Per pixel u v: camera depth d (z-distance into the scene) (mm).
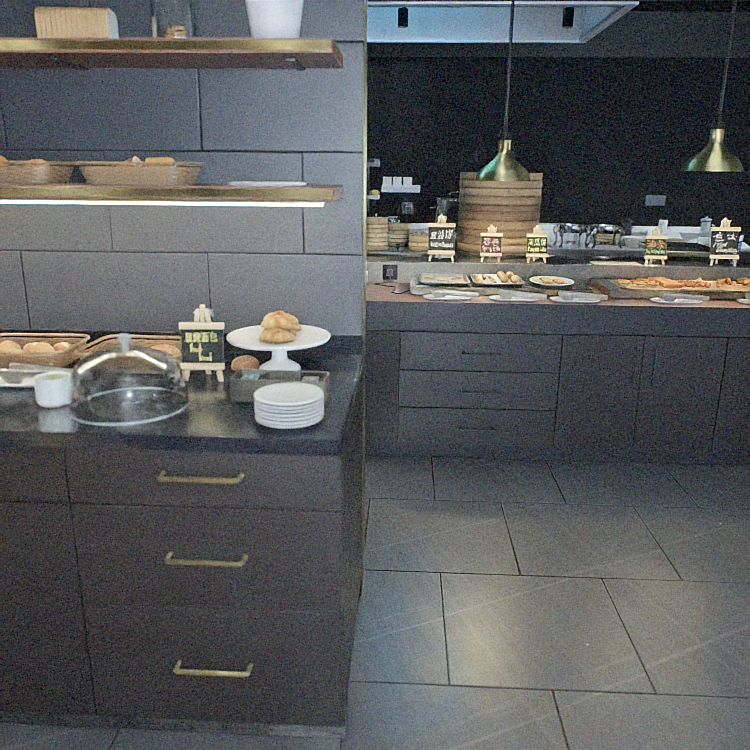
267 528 1613
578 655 2186
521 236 4273
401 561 2706
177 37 1849
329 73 2003
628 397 3482
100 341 2235
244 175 2094
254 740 1847
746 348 3384
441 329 3417
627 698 2008
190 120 2057
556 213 6327
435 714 1943
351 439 1828
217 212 2128
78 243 2175
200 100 2041
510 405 3524
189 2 1968
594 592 2516
